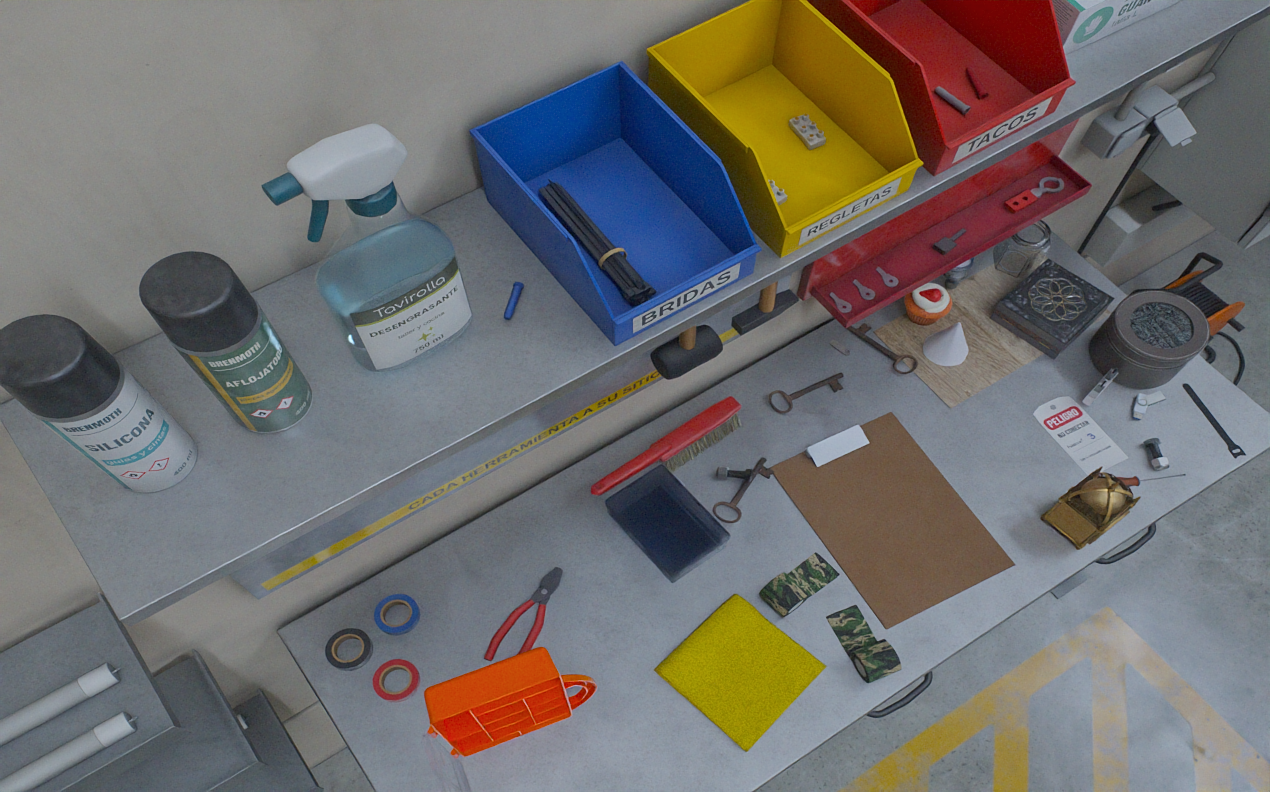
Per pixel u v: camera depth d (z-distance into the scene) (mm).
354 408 977
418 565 1734
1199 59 1955
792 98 1147
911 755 2473
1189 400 1890
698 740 1616
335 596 1736
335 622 1691
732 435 1847
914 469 1819
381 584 1719
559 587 1719
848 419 1864
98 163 827
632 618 1698
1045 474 1822
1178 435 1859
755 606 1710
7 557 1168
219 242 959
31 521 1140
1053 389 1896
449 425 970
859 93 1070
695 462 1822
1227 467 1833
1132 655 2586
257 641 1708
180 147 855
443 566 1733
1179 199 2206
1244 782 2464
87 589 1307
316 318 1020
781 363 1913
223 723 1544
